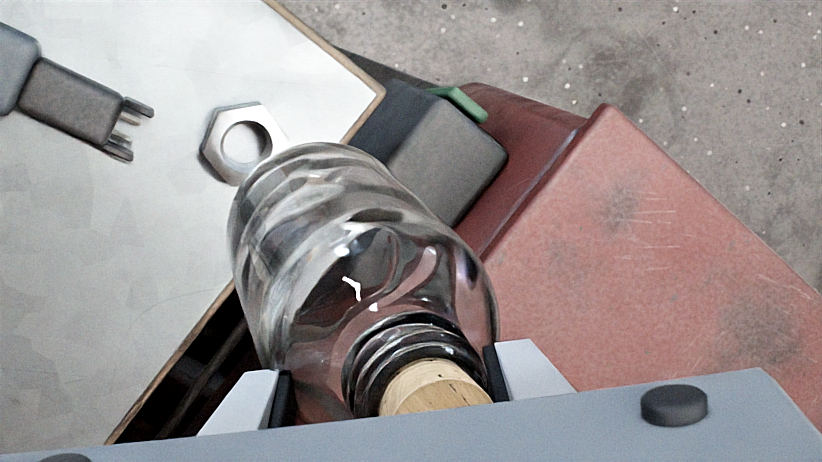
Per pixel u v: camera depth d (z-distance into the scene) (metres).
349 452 0.105
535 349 0.179
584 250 0.498
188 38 0.466
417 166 0.529
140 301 0.484
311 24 1.350
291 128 0.483
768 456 0.093
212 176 0.480
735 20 1.462
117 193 0.473
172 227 0.481
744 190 1.514
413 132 0.528
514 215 0.495
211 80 0.472
